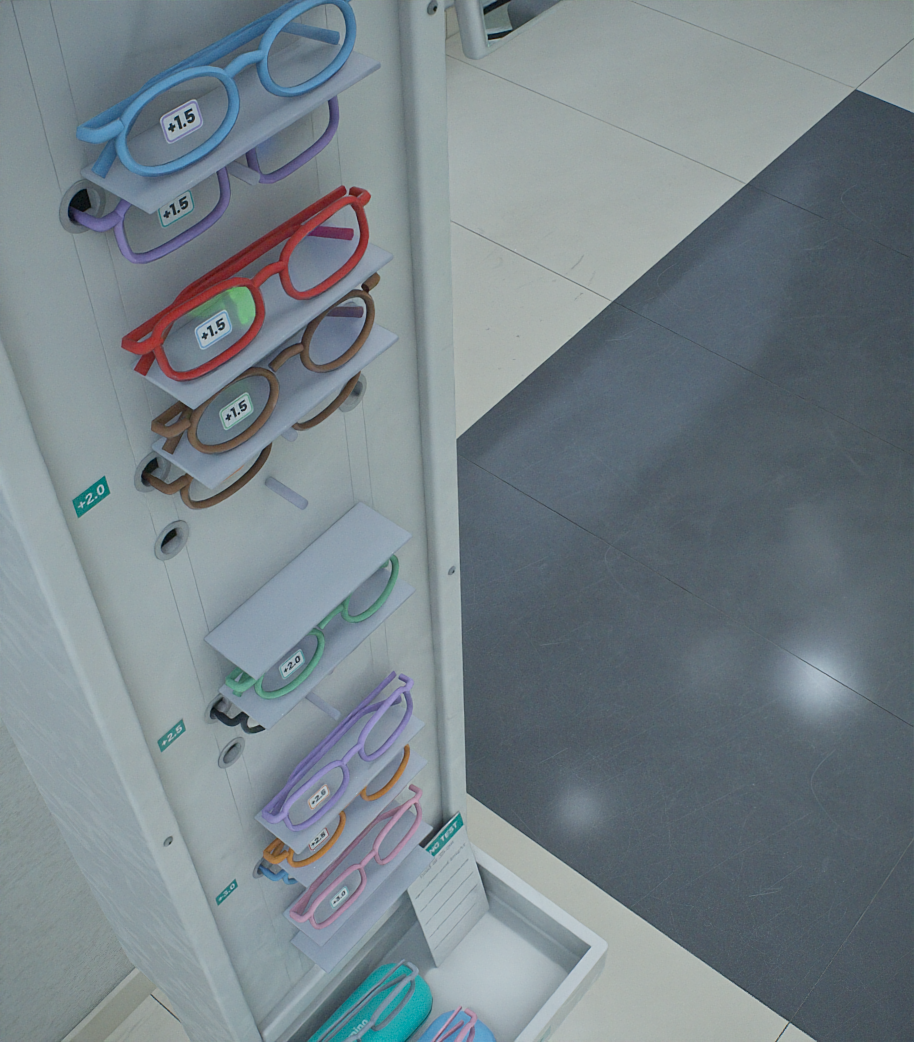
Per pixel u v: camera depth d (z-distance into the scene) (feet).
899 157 9.622
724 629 6.938
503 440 7.829
